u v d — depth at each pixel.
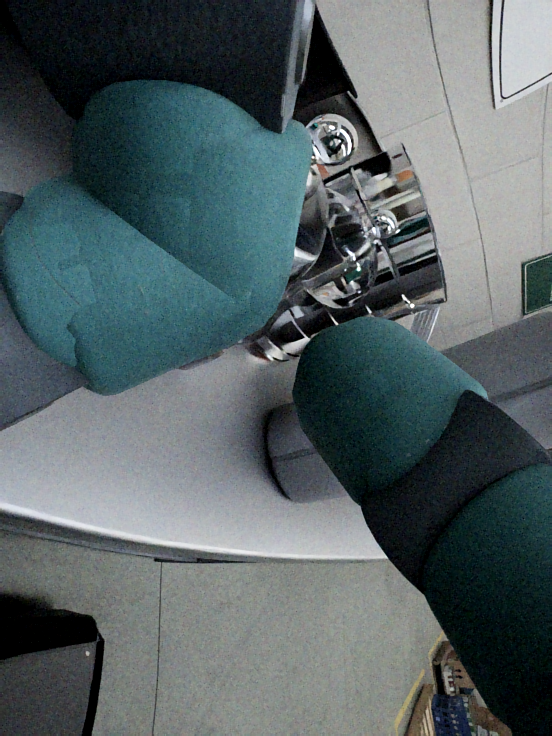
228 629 1.207
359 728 1.725
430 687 2.952
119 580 0.925
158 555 0.871
